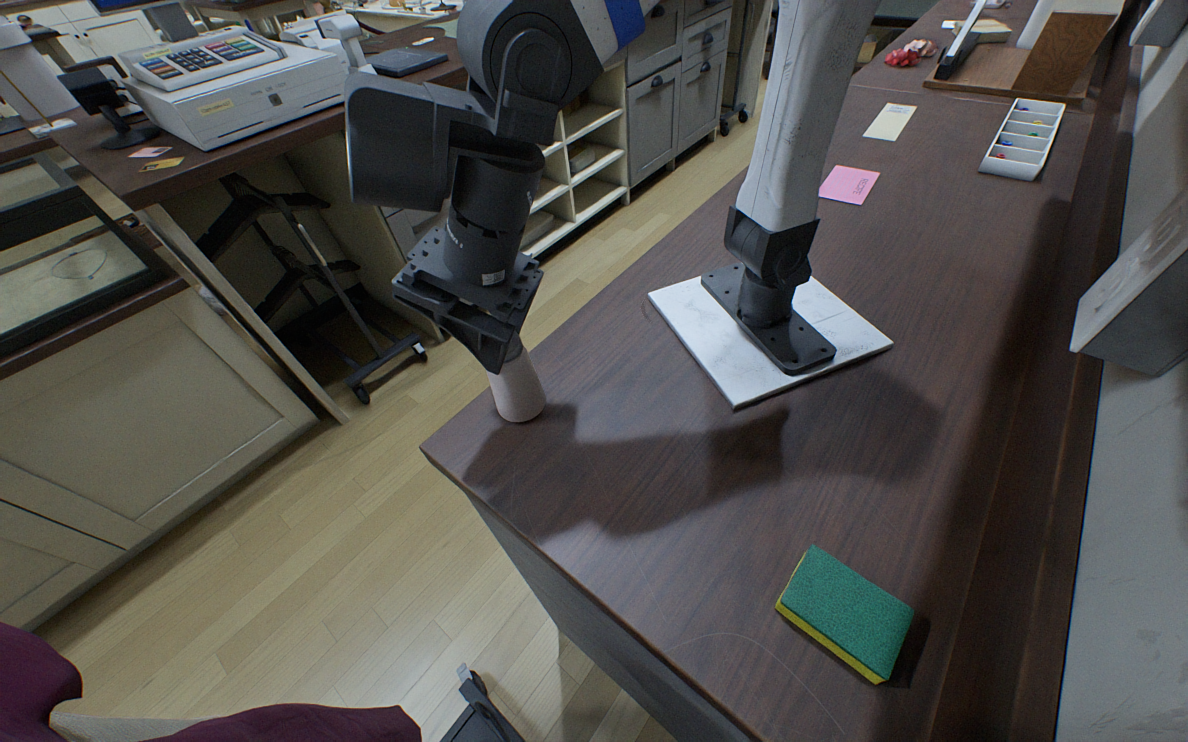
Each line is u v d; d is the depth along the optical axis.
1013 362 0.501
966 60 1.114
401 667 1.133
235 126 1.091
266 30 5.813
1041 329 0.514
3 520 1.067
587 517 0.420
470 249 0.330
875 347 0.519
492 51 0.237
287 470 1.555
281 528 1.412
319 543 1.369
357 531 1.385
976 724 0.260
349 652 1.165
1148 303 0.284
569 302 2.040
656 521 0.413
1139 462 0.280
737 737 0.428
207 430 1.339
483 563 1.290
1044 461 0.346
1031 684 0.244
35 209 0.906
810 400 0.489
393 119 0.252
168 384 1.213
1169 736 0.180
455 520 1.384
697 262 0.671
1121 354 0.309
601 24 0.250
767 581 0.372
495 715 0.948
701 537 0.400
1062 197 0.709
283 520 1.430
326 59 1.175
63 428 1.085
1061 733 0.230
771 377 0.502
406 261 1.602
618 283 0.652
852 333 0.537
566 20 0.242
